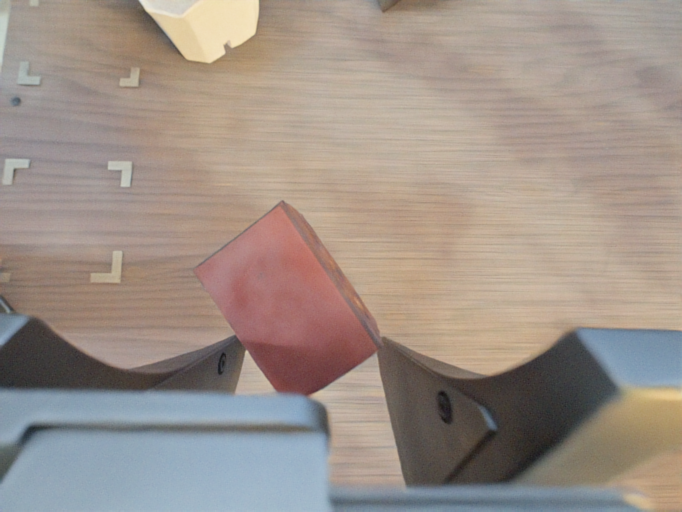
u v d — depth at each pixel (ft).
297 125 0.983
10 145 0.944
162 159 0.954
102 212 0.926
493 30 1.051
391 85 1.012
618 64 1.049
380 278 0.927
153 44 1.004
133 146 0.956
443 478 0.275
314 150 0.974
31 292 0.889
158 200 0.937
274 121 0.982
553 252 0.955
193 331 0.890
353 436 0.866
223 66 1.001
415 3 1.055
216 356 0.367
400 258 0.937
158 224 0.927
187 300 0.901
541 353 0.166
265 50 1.014
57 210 0.923
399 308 0.917
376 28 1.038
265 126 0.979
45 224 0.916
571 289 0.941
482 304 0.927
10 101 0.961
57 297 0.890
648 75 1.047
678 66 1.056
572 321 0.929
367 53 1.024
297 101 0.994
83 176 0.939
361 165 0.972
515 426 0.187
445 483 0.276
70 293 0.893
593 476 0.186
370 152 0.979
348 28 1.034
